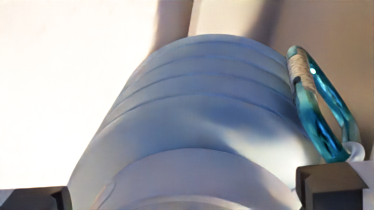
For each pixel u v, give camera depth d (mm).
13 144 377
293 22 456
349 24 429
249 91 149
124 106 153
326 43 441
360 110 430
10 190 110
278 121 139
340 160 132
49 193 107
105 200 128
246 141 134
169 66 170
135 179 127
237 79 155
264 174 131
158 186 120
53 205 102
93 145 143
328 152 132
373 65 421
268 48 194
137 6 425
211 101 139
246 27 439
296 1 453
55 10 368
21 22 351
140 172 130
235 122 134
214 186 119
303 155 137
